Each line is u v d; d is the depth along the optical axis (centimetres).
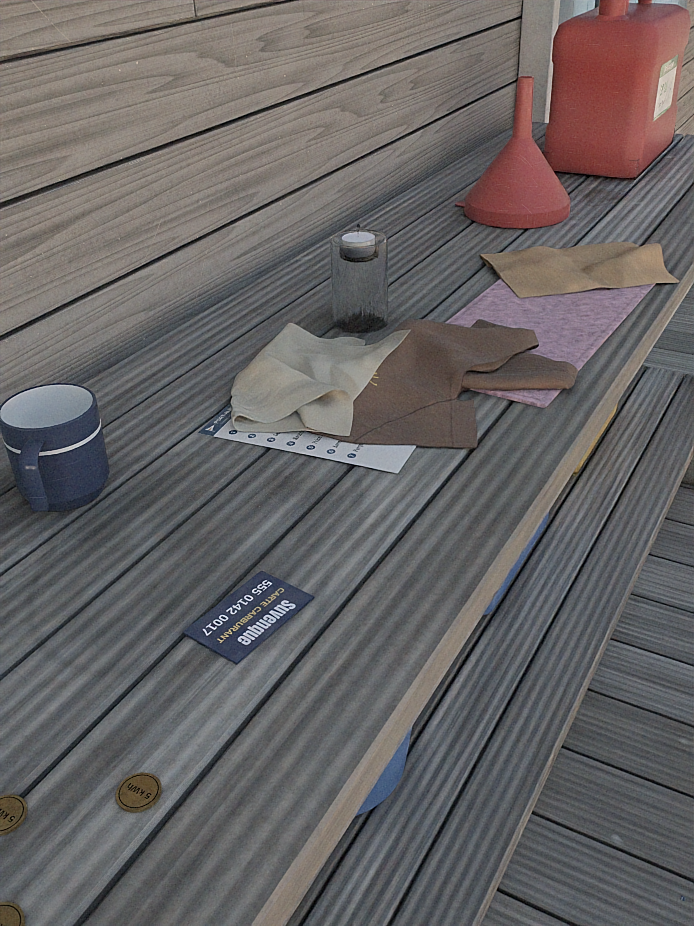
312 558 72.5
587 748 152.3
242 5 113.0
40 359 98.1
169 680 61.9
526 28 193.3
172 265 113.4
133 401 95.8
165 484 82.2
